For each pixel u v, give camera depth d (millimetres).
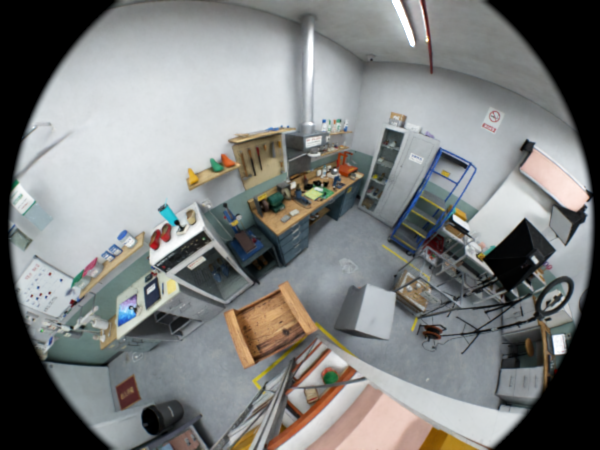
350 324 923
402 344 1118
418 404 61
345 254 2087
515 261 433
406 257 1973
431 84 874
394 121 1378
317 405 206
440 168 1447
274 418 249
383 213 2378
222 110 763
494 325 817
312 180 2008
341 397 212
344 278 1815
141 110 379
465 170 1083
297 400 395
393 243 2190
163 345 1009
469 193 1235
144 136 479
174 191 837
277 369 1054
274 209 1482
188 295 919
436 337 932
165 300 740
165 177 730
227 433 238
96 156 286
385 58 949
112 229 524
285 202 1636
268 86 856
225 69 565
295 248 1828
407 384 98
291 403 384
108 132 288
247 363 617
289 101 1083
